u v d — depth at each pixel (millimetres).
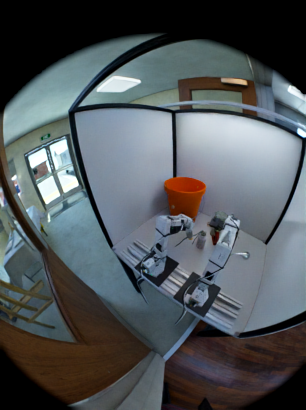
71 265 1490
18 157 1326
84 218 2344
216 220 505
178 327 940
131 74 790
